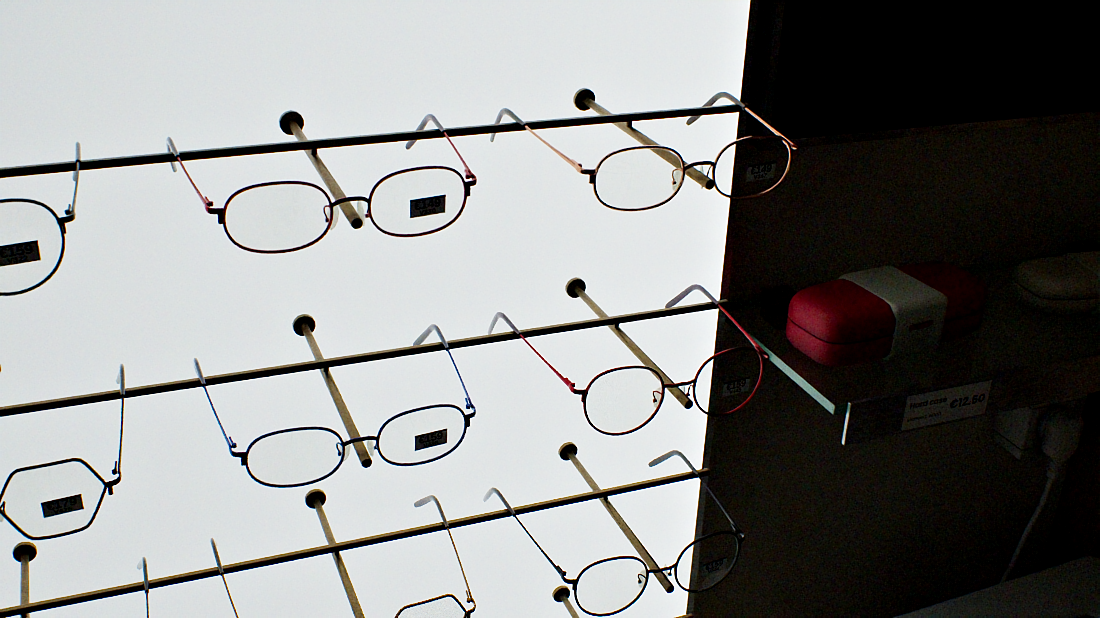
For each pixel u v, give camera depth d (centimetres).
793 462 105.0
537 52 74.1
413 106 72.5
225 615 83.0
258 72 68.1
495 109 74.7
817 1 81.3
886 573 116.5
